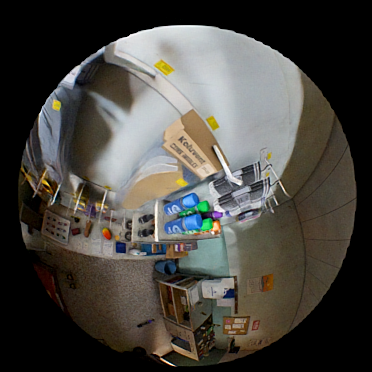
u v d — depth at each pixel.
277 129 0.146
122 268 0.952
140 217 0.525
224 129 0.176
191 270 1.499
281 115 0.105
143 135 0.172
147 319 0.612
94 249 0.511
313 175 0.323
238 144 0.211
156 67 0.052
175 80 0.081
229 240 1.329
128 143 0.180
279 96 0.064
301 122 0.095
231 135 0.189
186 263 1.619
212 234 0.715
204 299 0.929
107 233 0.648
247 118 0.143
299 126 0.113
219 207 0.280
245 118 0.144
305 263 0.377
